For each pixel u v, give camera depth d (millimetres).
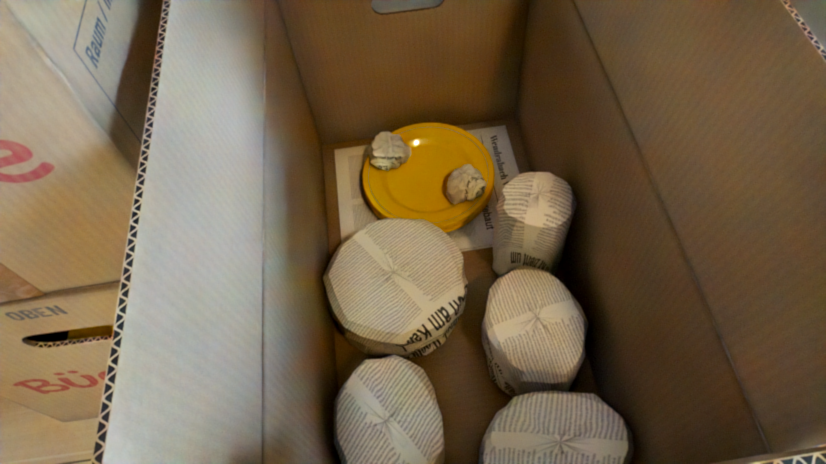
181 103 341
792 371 332
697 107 403
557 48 659
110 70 328
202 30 402
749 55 352
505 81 864
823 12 454
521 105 875
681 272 437
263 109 526
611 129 535
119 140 327
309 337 581
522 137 902
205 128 373
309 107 839
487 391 707
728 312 383
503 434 575
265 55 574
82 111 297
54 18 277
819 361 313
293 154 643
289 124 646
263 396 394
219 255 357
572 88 629
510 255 696
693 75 405
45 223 369
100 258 413
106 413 222
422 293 690
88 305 471
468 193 792
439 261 713
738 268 372
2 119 292
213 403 311
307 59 778
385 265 712
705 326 412
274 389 420
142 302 258
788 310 333
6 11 244
